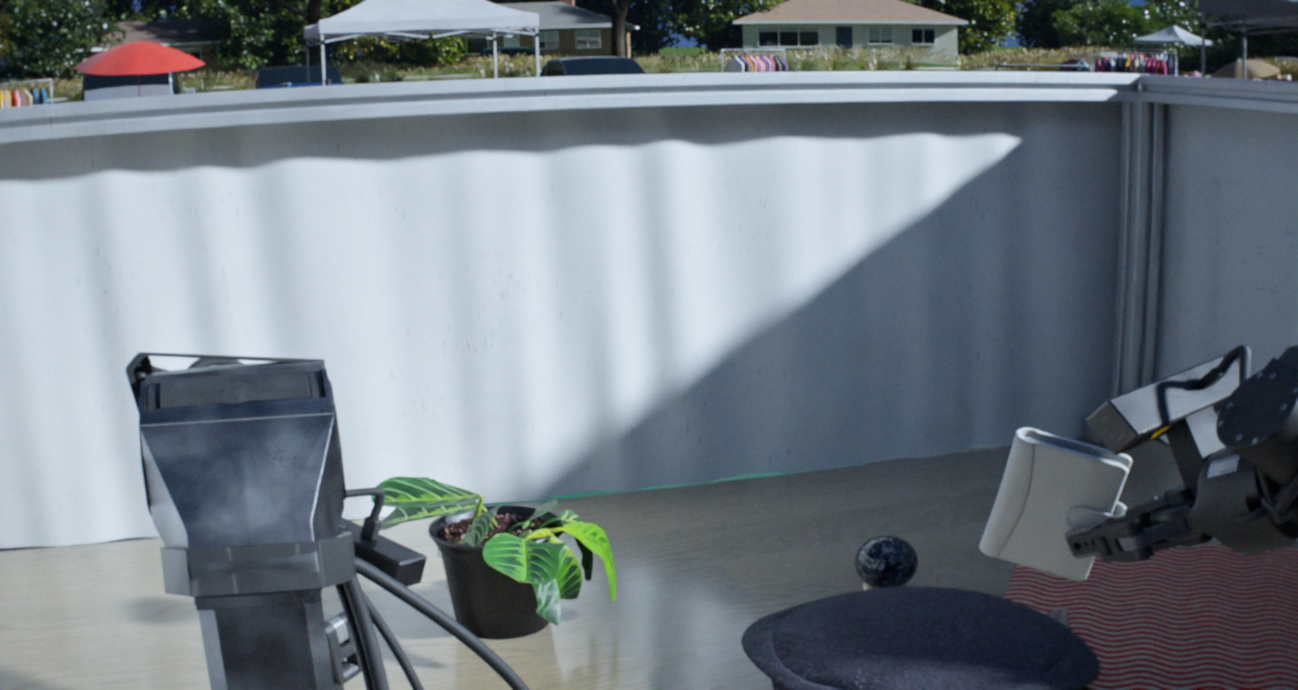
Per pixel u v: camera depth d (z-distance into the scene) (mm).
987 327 1780
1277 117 1537
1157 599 1288
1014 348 1803
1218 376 794
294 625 553
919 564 1414
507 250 1572
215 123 1397
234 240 1482
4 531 1480
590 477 1677
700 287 1651
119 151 1416
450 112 1466
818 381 1719
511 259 1576
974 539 1481
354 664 948
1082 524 882
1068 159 1751
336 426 592
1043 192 1756
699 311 1656
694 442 1692
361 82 46805
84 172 1412
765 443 1731
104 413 1485
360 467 1576
